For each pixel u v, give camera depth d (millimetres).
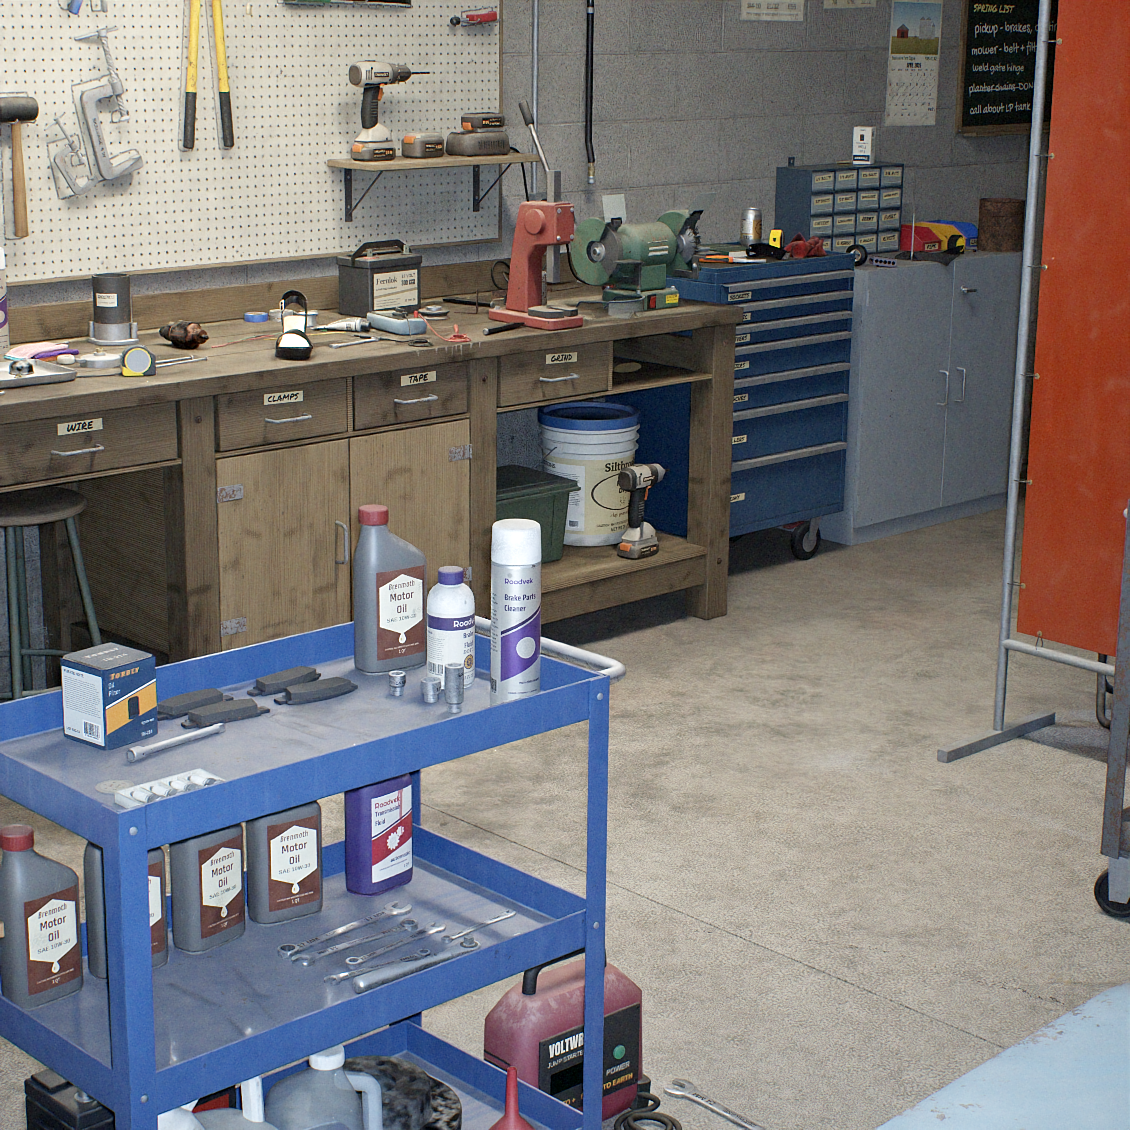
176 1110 2586
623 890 4399
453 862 3139
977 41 7740
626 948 4133
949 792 4960
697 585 6291
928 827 4751
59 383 4804
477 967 2783
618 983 3463
